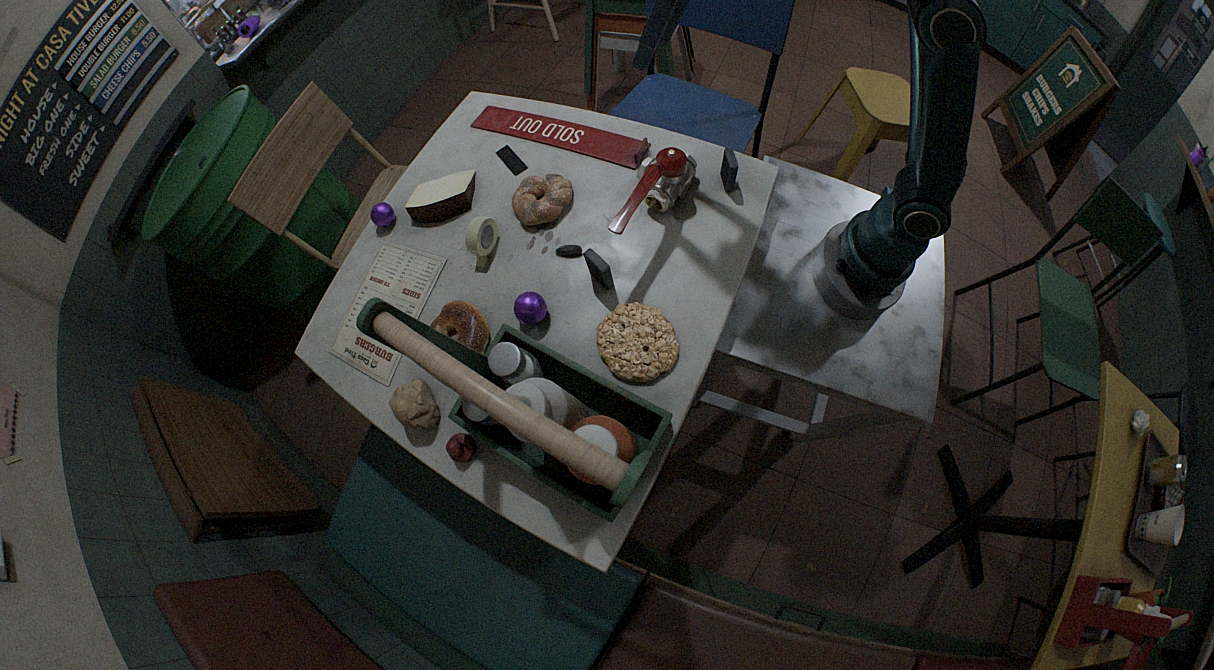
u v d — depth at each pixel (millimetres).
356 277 590
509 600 638
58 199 395
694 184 551
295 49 1142
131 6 351
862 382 477
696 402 1008
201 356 1249
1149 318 598
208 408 874
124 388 637
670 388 463
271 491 775
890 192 470
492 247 559
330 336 560
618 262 526
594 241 542
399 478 747
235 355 1446
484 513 703
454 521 704
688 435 1139
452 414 427
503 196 593
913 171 325
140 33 452
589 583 634
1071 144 845
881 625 728
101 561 206
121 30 369
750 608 689
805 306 526
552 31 1806
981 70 1500
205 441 719
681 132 953
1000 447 908
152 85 618
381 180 1066
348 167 1748
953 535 826
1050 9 812
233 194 653
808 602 901
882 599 847
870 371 480
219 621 326
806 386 523
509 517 437
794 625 580
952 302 1118
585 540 417
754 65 1621
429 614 639
